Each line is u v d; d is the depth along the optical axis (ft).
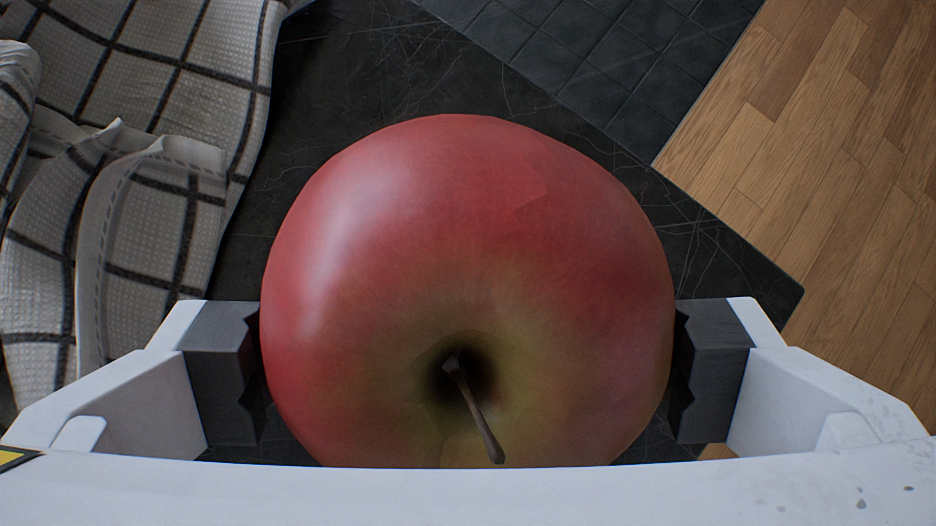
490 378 0.282
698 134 3.726
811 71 3.794
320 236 0.272
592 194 0.283
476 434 0.281
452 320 0.262
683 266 0.627
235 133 0.637
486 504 0.184
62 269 0.535
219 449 0.602
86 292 0.525
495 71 0.657
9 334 0.485
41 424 0.244
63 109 0.634
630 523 0.175
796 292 0.623
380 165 0.281
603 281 0.261
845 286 3.590
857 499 0.175
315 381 0.272
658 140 3.720
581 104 3.752
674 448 0.601
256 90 0.624
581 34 3.820
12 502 0.173
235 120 0.636
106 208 0.568
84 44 0.638
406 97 0.653
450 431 0.282
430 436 0.279
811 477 0.186
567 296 0.257
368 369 0.265
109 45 0.649
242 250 0.630
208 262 0.616
